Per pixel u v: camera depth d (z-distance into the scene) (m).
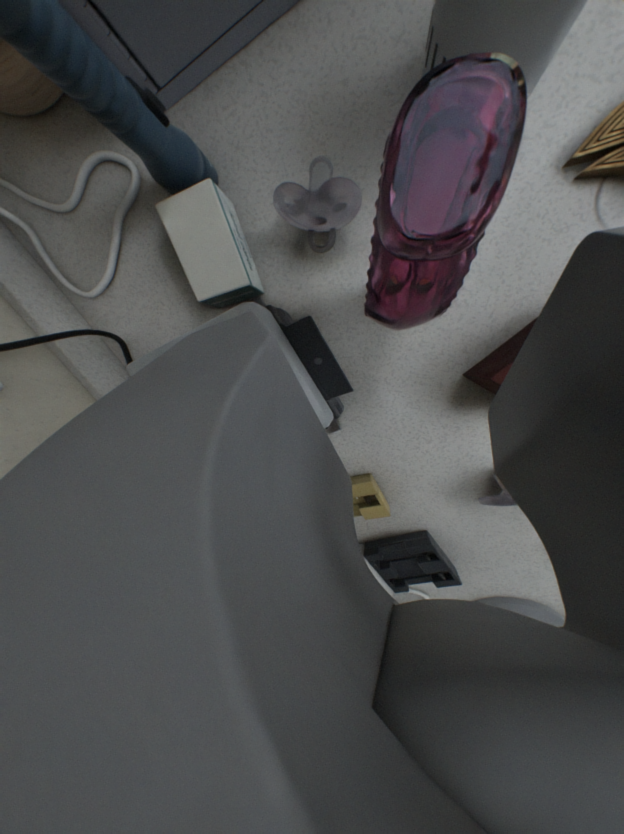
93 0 0.133
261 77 0.174
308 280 0.215
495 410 0.081
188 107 0.188
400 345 0.219
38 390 0.213
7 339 0.213
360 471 0.274
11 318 0.224
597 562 0.052
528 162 0.163
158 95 0.180
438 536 0.286
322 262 0.208
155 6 0.141
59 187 0.227
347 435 0.261
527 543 0.266
